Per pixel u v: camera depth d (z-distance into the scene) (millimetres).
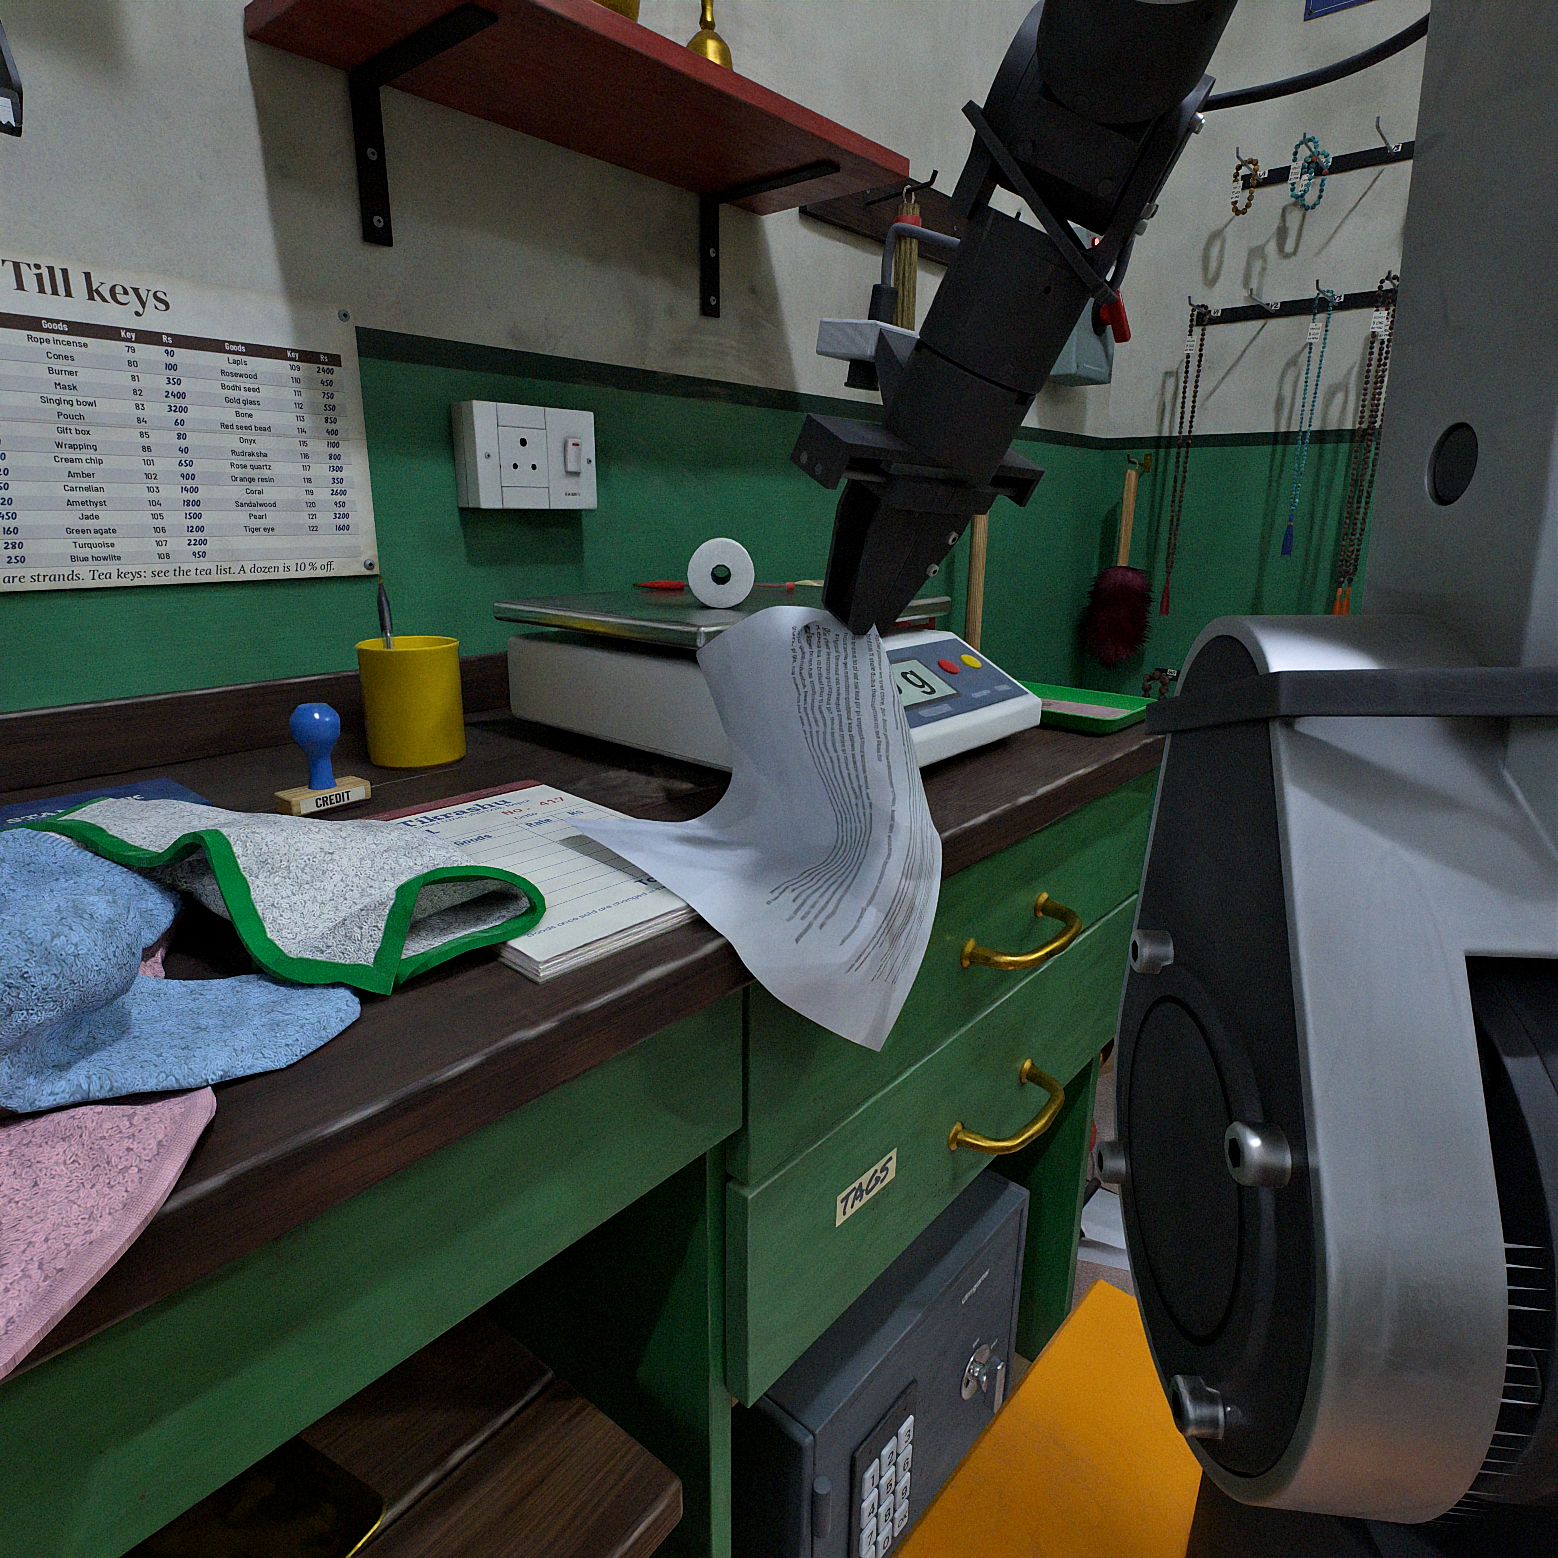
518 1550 450
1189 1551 136
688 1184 516
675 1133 446
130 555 638
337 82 686
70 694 631
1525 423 84
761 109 743
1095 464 1763
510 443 803
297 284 690
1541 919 81
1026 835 629
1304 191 1395
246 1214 270
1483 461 89
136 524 637
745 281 1020
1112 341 1554
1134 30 282
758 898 437
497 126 782
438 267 766
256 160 656
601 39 632
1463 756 86
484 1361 549
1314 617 98
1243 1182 84
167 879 401
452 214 767
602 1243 589
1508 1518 93
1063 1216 1015
